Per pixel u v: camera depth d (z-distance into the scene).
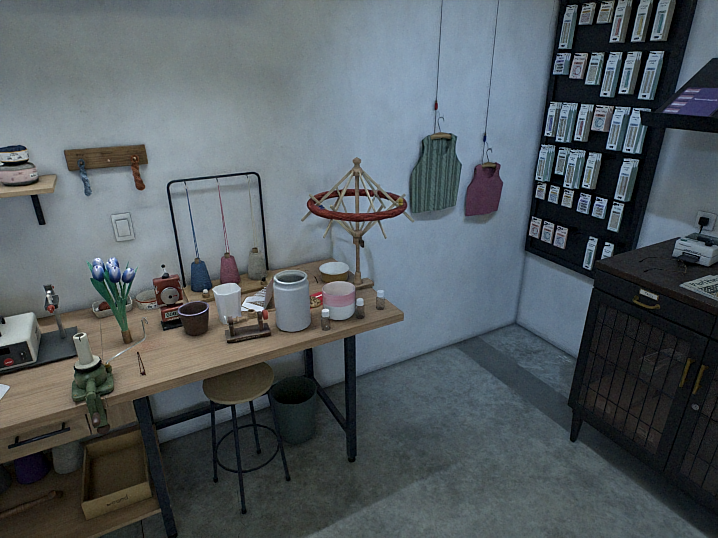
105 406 1.500
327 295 1.893
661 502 2.124
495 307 3.425
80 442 2.201
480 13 2.497
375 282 2.790
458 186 2.764
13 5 1.592
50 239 1.887
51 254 1.908
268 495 2.161
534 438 2.489
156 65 1.856
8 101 1.673
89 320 1.943
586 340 2.224
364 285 2.207
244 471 2.022
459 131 2.703
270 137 2.179
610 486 2.205
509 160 2.978
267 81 2.085
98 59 1.758
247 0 1.933
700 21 2.160
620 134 2.507
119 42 1.772
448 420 2.616
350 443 2.283
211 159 2.084
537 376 2.984
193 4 1.845
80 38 1.710
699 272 1.971
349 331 1.889
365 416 2.646
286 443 2.458
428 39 2.401
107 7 1.717
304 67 2.143
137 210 2.008
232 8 1.917
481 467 2.310
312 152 2.307
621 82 2.442
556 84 2.856
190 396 2.449
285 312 1.819
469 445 2.444
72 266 1.961
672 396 1.906
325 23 2.120
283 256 2.429
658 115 1.961
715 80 2.026
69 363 1.662
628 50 2.441
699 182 2.295
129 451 2.139
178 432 2.489
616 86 2.519
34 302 1.938
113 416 1.638
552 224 3.017
